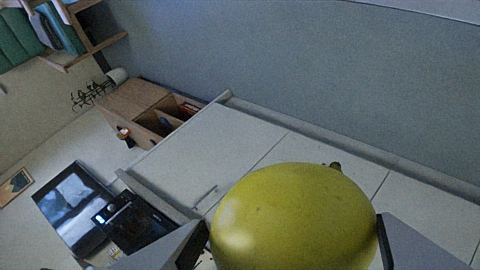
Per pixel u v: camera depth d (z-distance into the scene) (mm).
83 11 2491
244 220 118
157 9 1780
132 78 2666
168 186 1475
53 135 2935
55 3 1174
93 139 2753
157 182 1506
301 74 1451
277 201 116
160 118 2304
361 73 1215
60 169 2538
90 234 1915
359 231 112
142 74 2694
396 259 87
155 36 2044
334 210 112
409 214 1135
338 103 1436
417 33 925
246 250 112
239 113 1774
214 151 1591
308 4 1122
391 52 1049
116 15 2165
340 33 1134
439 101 1057
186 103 2327
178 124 2205
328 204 113
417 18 886
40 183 2454
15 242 2026
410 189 1214
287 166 136
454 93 989
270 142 1565
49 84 2688
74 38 1965
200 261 1347
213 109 1844
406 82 1100
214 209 1334
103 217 1526
